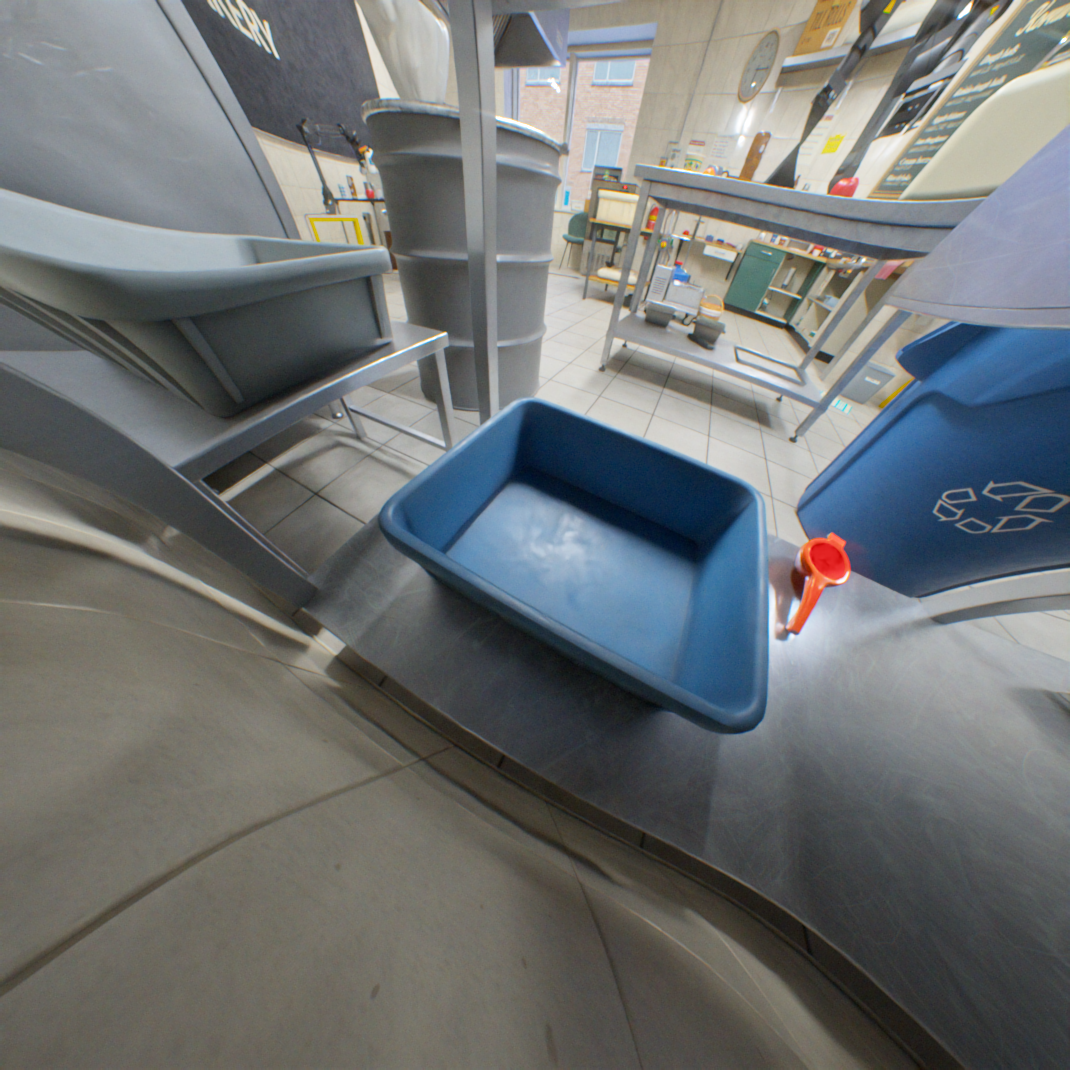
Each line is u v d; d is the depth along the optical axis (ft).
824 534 2.862
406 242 2.501
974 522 1.806
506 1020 0.279
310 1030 0.208
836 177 3.454
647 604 1.503
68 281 0.641
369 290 1.376
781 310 12.151
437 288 2.747
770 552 1.855
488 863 0.542
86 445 0.536
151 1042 0.183
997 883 0.920
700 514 1.706
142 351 0.815
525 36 8.421
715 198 2.971
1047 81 2.132
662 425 4.270
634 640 1.372
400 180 2.095
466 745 1.621
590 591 1.518
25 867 0.212
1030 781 1.124
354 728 0.849
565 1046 0.295
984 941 0.842
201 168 1.629
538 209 2.475
